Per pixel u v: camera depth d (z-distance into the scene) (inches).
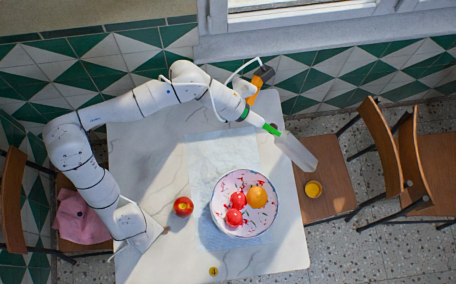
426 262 92.59
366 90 90.26
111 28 56.80
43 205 88.29
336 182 79.36
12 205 65.51
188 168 68.10
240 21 60.62
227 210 65.46
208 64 69.93
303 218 77.39
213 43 63.97
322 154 80.88
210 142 69.38
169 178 67.61
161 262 63.94
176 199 64.42
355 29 64.93
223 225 63.43
